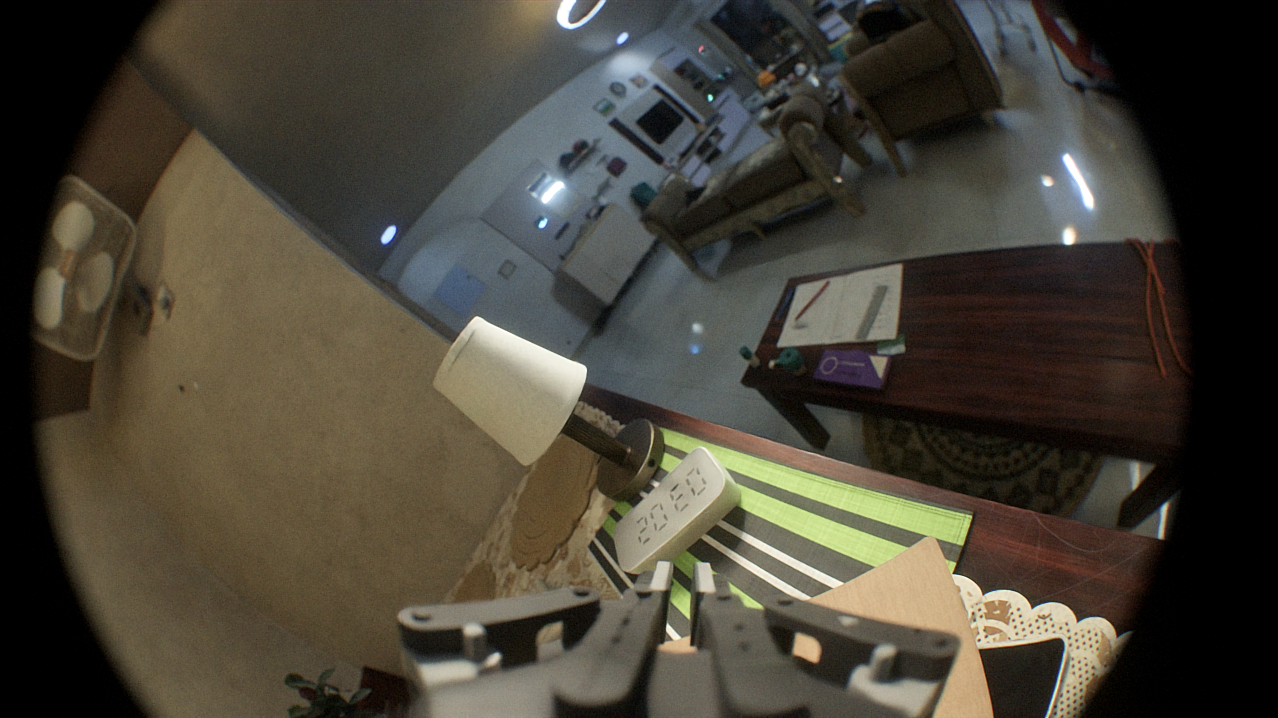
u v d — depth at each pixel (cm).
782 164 144.8
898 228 106.9
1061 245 16.9
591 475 54.9
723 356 175.8
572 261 378.9
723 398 155.9
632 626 5.7
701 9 366.3
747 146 394.3
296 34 44.8
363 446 72.4
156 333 35.2
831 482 22.3
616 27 325.0
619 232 398.9
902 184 112.7
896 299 53.2
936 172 92.4
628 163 438.4
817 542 20.1
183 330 42.6
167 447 37.9
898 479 17.5
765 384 76.9
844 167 166.2
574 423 43.6
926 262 49.1
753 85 481.6
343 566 68.2
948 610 8.5
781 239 190.5
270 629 48.8
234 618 37.9
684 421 45.0
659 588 9.2
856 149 141.2
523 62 249.6
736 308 191.9
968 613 7.5
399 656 73.0
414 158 236.6
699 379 182.3
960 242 73.9
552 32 231.9
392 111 158.3
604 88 415.4
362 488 72.1
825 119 137.9
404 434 77.0
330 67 80.1
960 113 64.7
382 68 114.6
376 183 210.1
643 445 44.7
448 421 81.6
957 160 80.3
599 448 45.0
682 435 43.0
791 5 267.1
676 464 40.4
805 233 170.7
